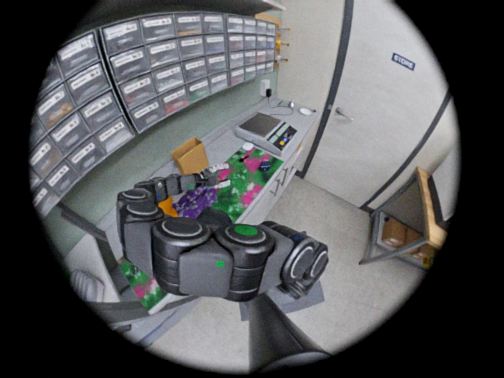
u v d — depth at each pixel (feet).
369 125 2.792
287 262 0.346
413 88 1.517
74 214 0.904
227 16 1.210
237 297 0.279
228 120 2.877
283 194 5.122
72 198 0.902
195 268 0.266
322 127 3.784
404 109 1.918
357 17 1.489
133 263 0.287
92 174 1.112
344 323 1.705
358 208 4.386
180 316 2.015
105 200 1.339
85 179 1.038
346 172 4.032
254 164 2.268
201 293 0.261
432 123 1.453
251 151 2.481
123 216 0.316
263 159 2.341
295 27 2.501
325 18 1.952
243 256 0.292
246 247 0.302
